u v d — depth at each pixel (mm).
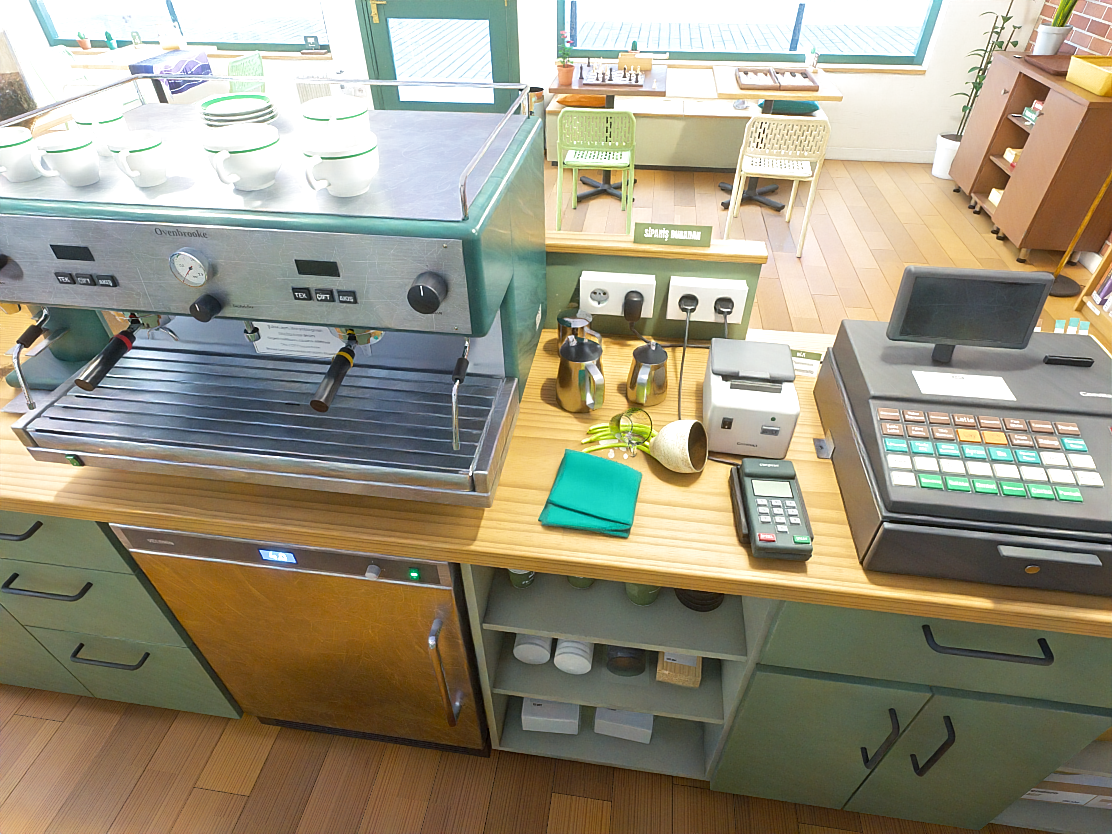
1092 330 3062
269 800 1512
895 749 1186
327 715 1465
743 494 980
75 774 1560
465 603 1173
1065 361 979
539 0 4579
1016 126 3833
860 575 897
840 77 4621
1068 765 1205
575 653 1304
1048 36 3715
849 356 1042
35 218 776
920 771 1148
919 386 945
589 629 1156
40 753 1599
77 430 941
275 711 1494
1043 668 959
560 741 1498
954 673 1001
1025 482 844
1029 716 1049
